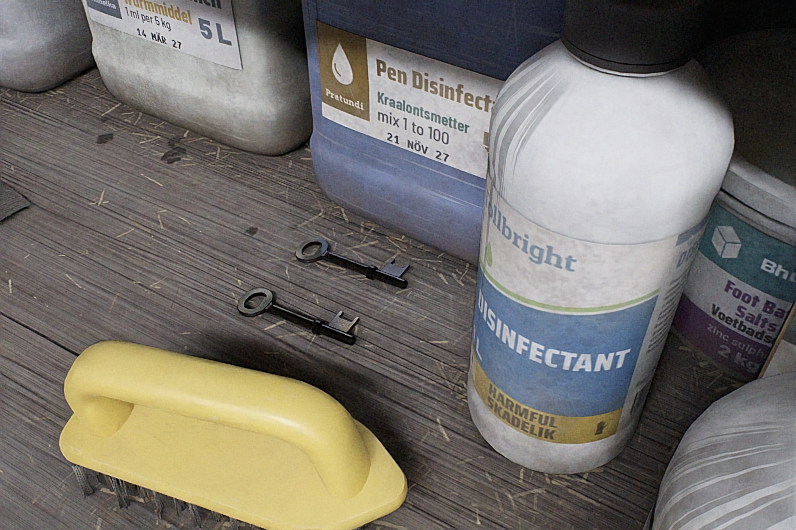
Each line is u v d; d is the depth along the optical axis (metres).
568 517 0.373
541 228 0.287
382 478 0.349
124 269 0.495
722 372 0.434
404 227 0.498
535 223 0.289
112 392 0.333
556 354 0.326
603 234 0.278
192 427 0.368
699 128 0.265
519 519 0.373
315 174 0.526
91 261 0.500
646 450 0.399
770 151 0.368
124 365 0.334
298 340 0.453
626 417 0.366
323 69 0.458
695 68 0.273
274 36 0.509
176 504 0.380
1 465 0.396
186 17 0.516
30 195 0.548
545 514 0.375
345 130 0.477
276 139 0.555
